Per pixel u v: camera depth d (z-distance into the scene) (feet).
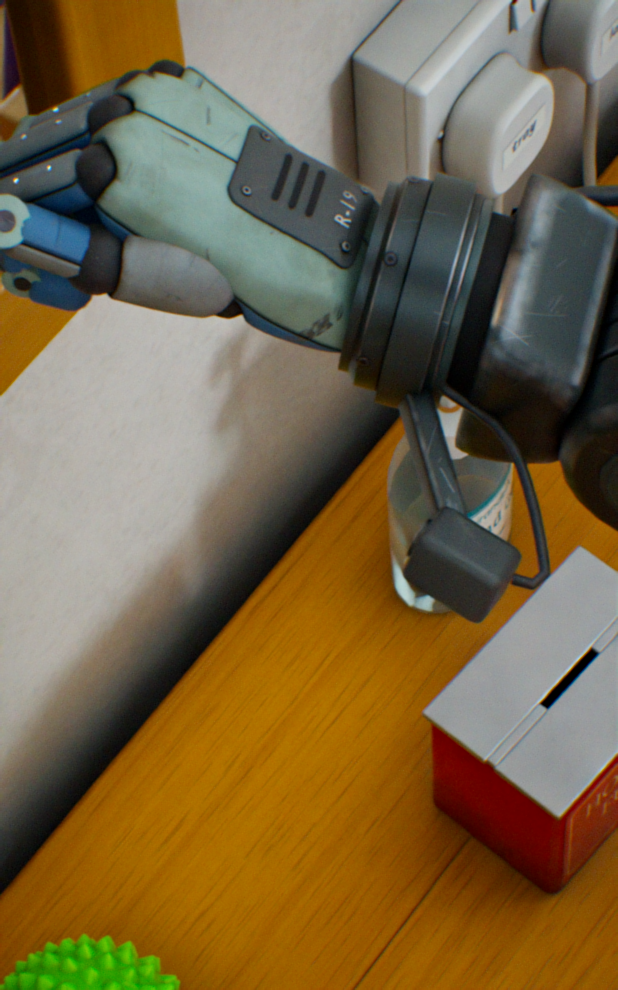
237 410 4.067
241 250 2.537
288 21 3.569
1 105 3.013
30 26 2.980
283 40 3.584
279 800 4.111
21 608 3.800
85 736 4.218
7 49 2.965
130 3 3.033
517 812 3.864
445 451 2.554
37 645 3.905
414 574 2.503
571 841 3.892
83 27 2.977
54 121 2.582
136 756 4.157
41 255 2.513
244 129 2.594
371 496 4.354
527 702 3.846
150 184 2.510
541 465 4.366
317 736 4.158
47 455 3.629
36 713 4.022
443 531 2.490
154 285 2.536
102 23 3.005
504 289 2.535
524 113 3.839
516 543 4.300
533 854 3.934
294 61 3.641
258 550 4.419
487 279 2.553
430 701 4.176
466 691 3.859
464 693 3.858
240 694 4.199
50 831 4.296
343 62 3.766
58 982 3.704
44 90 3.072
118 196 2.508
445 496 2.526
